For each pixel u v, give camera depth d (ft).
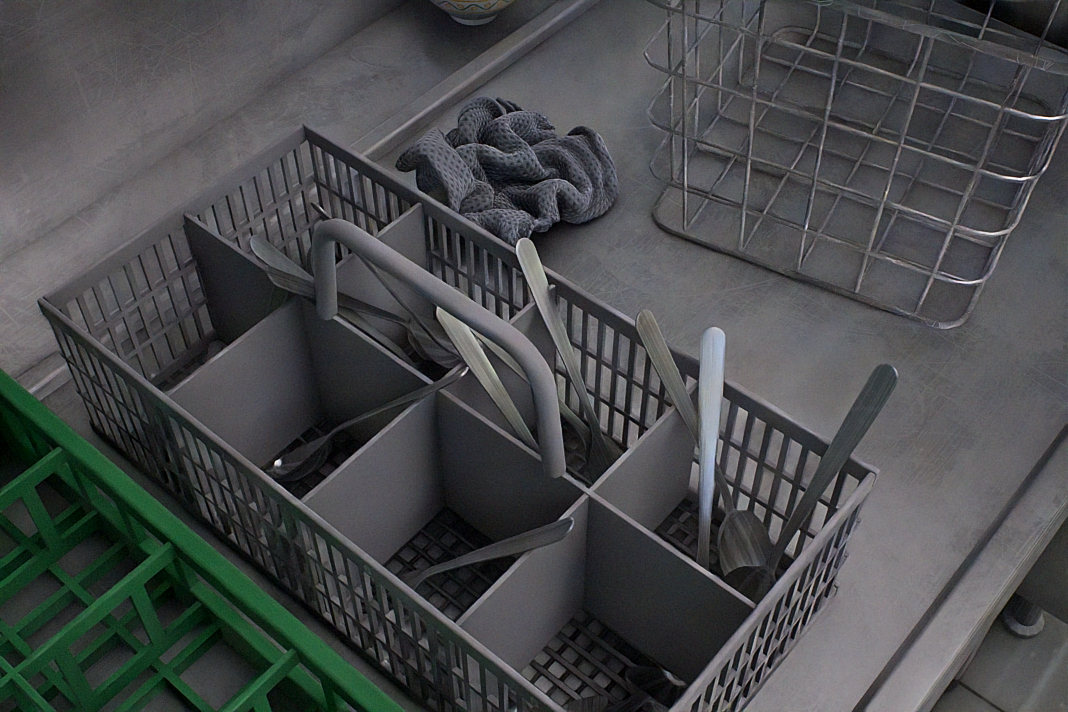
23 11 2.791
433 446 2.439
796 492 2.377
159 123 3.258
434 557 2.561
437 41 3.637
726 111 3.435
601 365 2.563
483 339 2.388
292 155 3.331
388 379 2.439
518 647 2.297
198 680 2.395
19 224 3.076
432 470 2.487
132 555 2.536
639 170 3.288
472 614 2.046
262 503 2.291
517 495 2.366
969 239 3.112
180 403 2.363
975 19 3.691
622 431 2.758
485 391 2.492
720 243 3.119
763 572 2.350
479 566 2.548
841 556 2.340
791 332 2.935
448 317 2.338
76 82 2.995
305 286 2.430
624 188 3.245
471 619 2.053
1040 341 2.915
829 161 3.306
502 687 2.011
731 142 3.355
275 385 2.567
